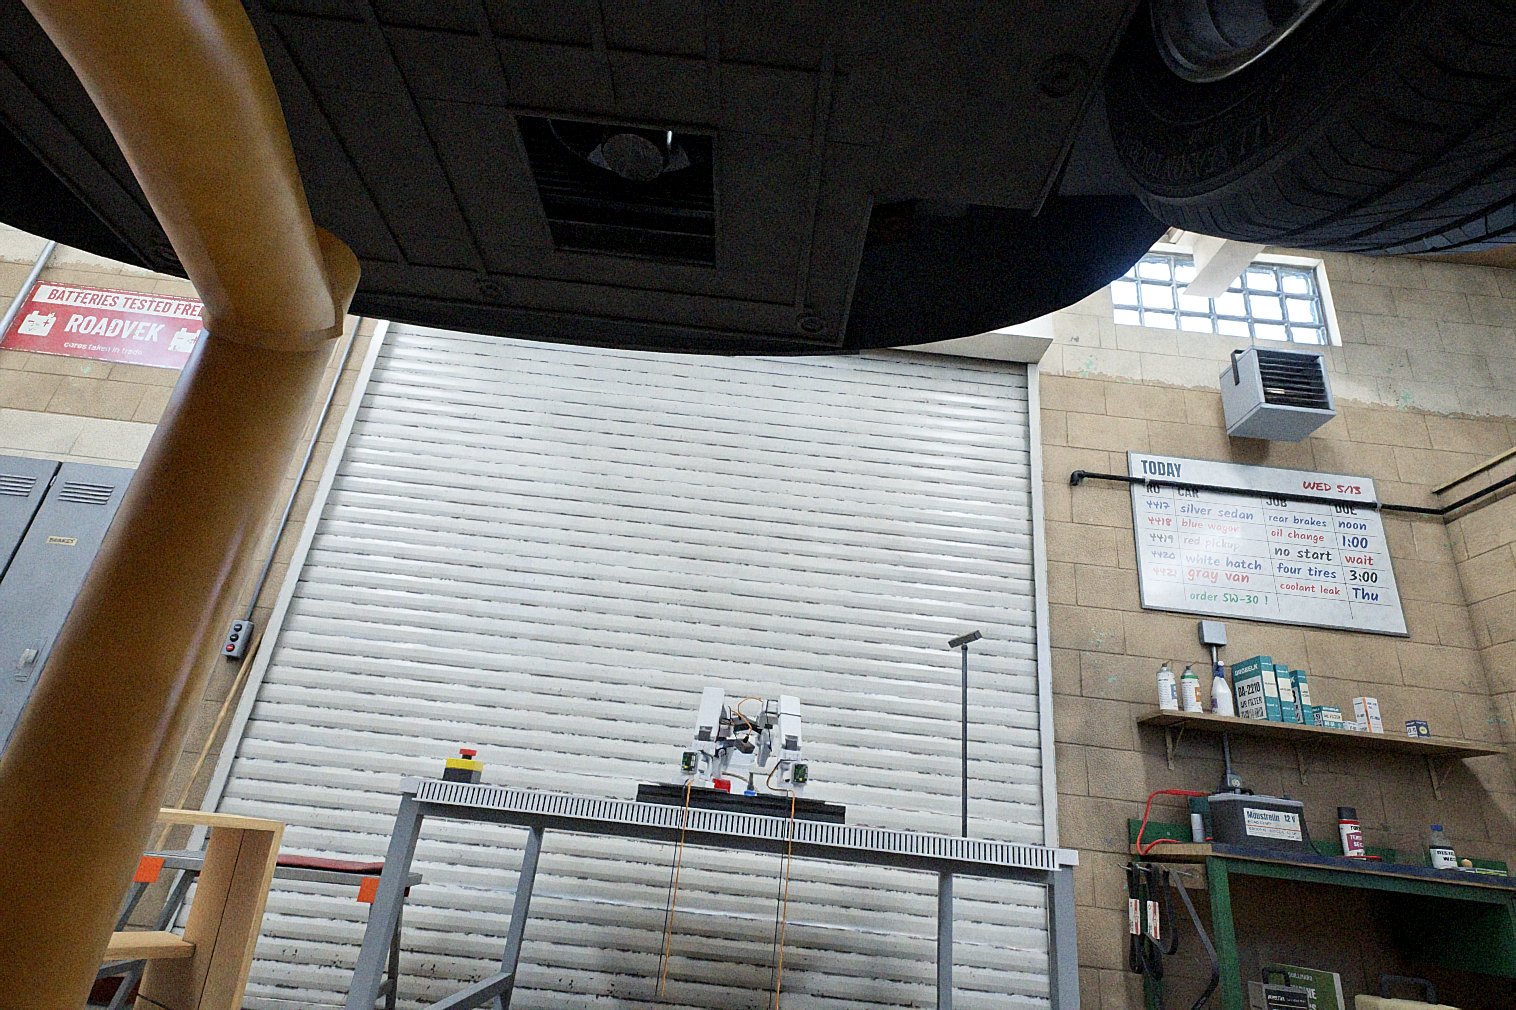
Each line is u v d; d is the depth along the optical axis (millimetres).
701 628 3448
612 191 1133
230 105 393
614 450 3798
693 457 3802
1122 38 645
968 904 3043
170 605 481
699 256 1041
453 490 3674
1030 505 3768
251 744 3176
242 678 3299
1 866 413
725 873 3058
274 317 536
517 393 3902
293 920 2932
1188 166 562
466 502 3656
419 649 3358
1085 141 875
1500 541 3541
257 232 466
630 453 3793
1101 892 3137
